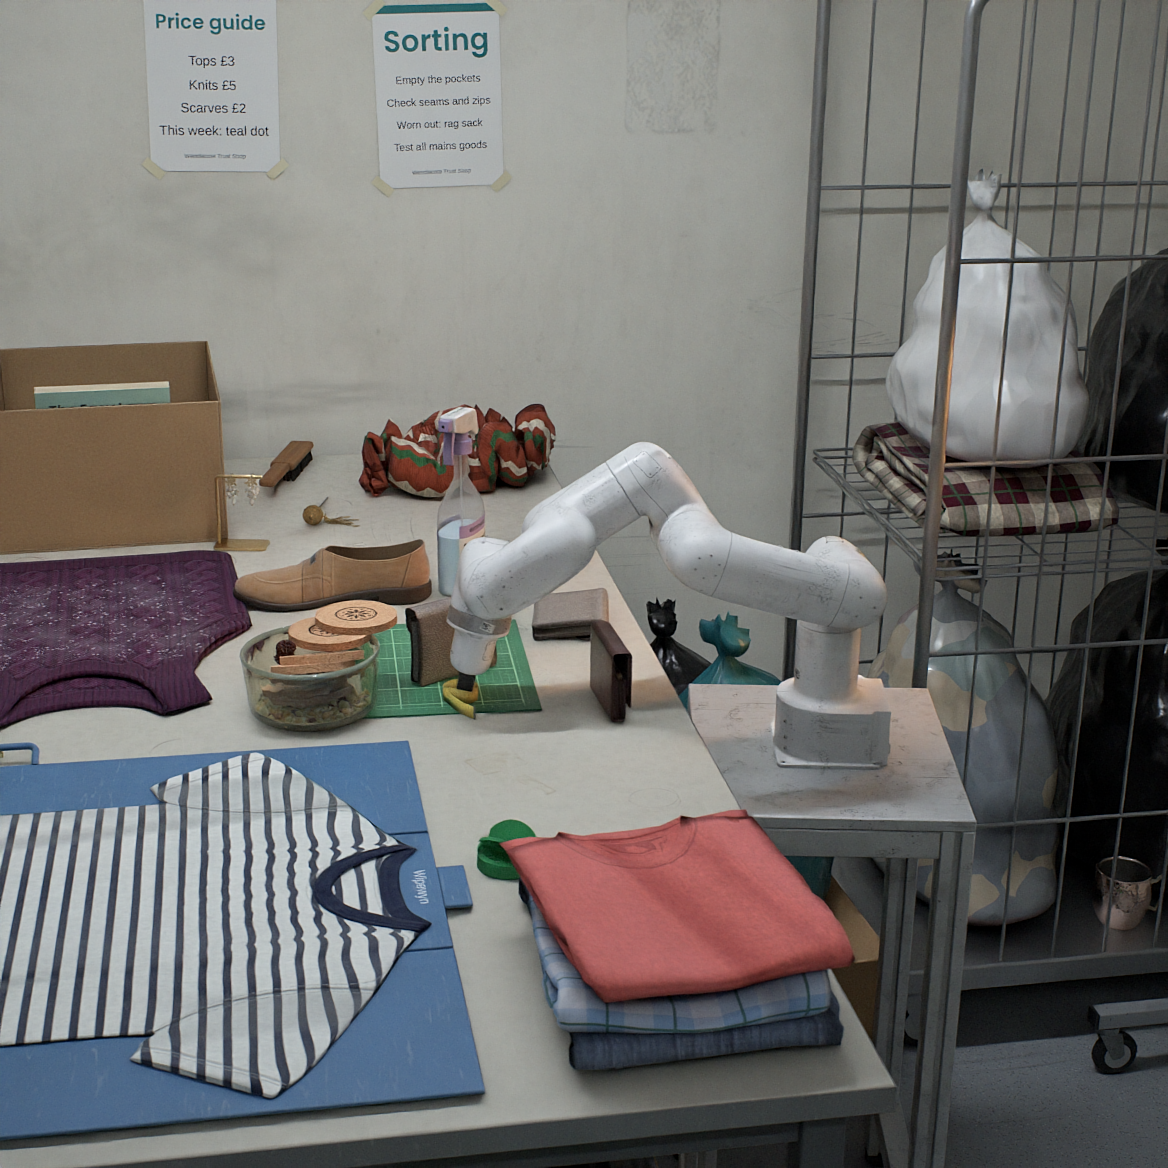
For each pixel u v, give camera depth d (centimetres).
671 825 186.9
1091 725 330.4
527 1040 166.7
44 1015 166.8
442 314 330.9
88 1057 161.8
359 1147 153.7
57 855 193.9
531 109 321.6
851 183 336.0
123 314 321.2
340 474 323.0
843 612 224.0
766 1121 160.1
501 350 335.0
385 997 171.0
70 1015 166.9
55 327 319.9
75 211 314.0
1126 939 317.3
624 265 333.7
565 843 182.6
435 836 201.9
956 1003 235.1
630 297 335.9
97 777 211.7
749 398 346.4
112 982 171.9
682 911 170.9
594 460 345.2
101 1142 152.6
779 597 221.8
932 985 234.3
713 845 182.2
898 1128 272.8
